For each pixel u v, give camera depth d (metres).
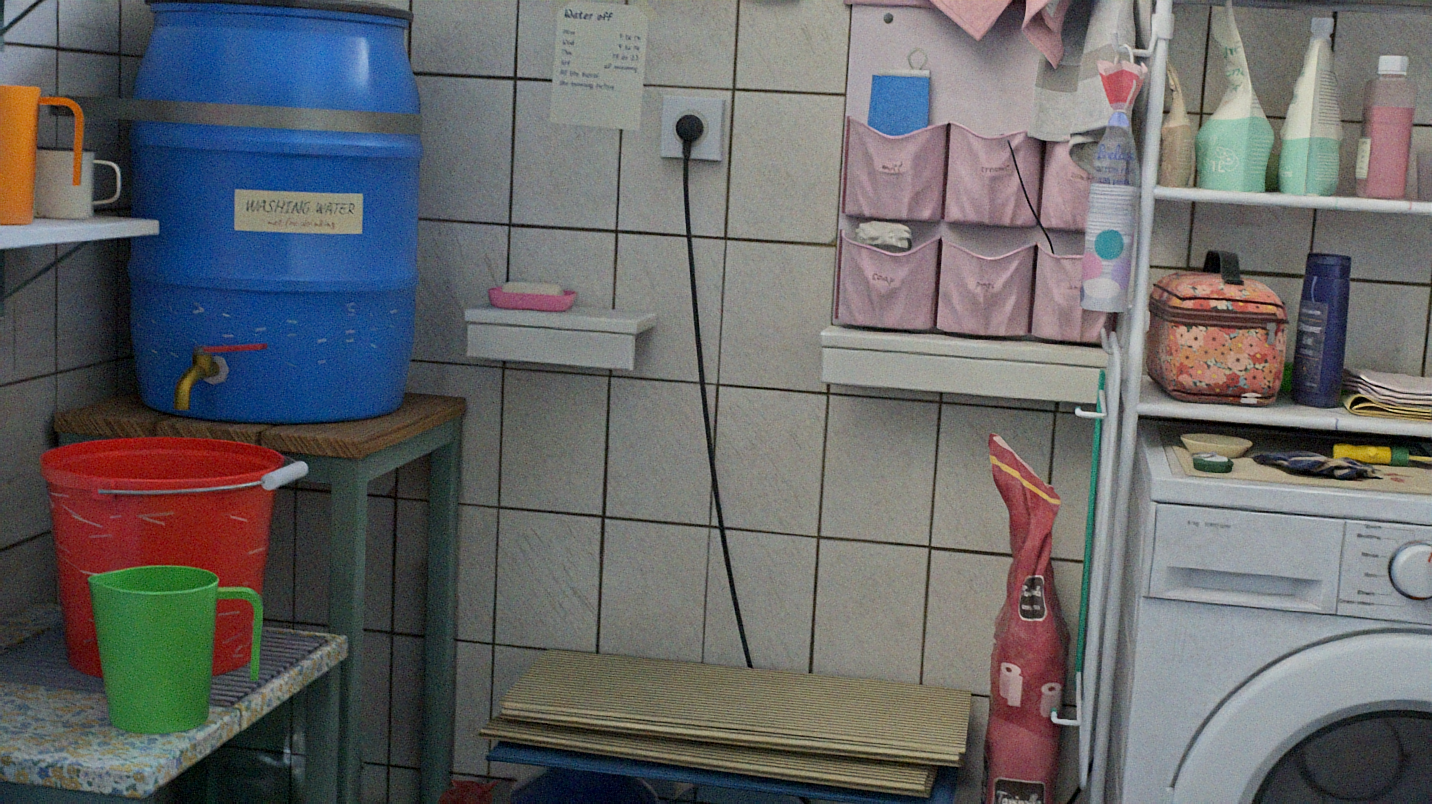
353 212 2.326
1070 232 2.487
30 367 2.311
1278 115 2.424
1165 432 2.362
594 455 2.658
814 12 2.517
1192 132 2.447
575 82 2.589
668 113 2.546
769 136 2.551
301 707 2.797
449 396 2.658
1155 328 2.295
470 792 2.627
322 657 2.197
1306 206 2.189
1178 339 2.210
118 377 2.533
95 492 1.985
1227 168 2.231
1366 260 2.428
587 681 2.514
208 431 2.299
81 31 2.366
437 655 2.682
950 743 2.333
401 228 2.405
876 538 2.599
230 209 2.276
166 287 2.318
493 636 2.726
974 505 2.567
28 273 2.290
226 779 2.836
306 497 2.749
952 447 2.562
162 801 2.766
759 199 2.565
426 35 2.621
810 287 2.569
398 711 2.768
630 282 2.615
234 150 2.261
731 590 2.609
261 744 2.817
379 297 2.378
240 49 2.265
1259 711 2.009
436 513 2.653
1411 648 1.970
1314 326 2.243
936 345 2.448
